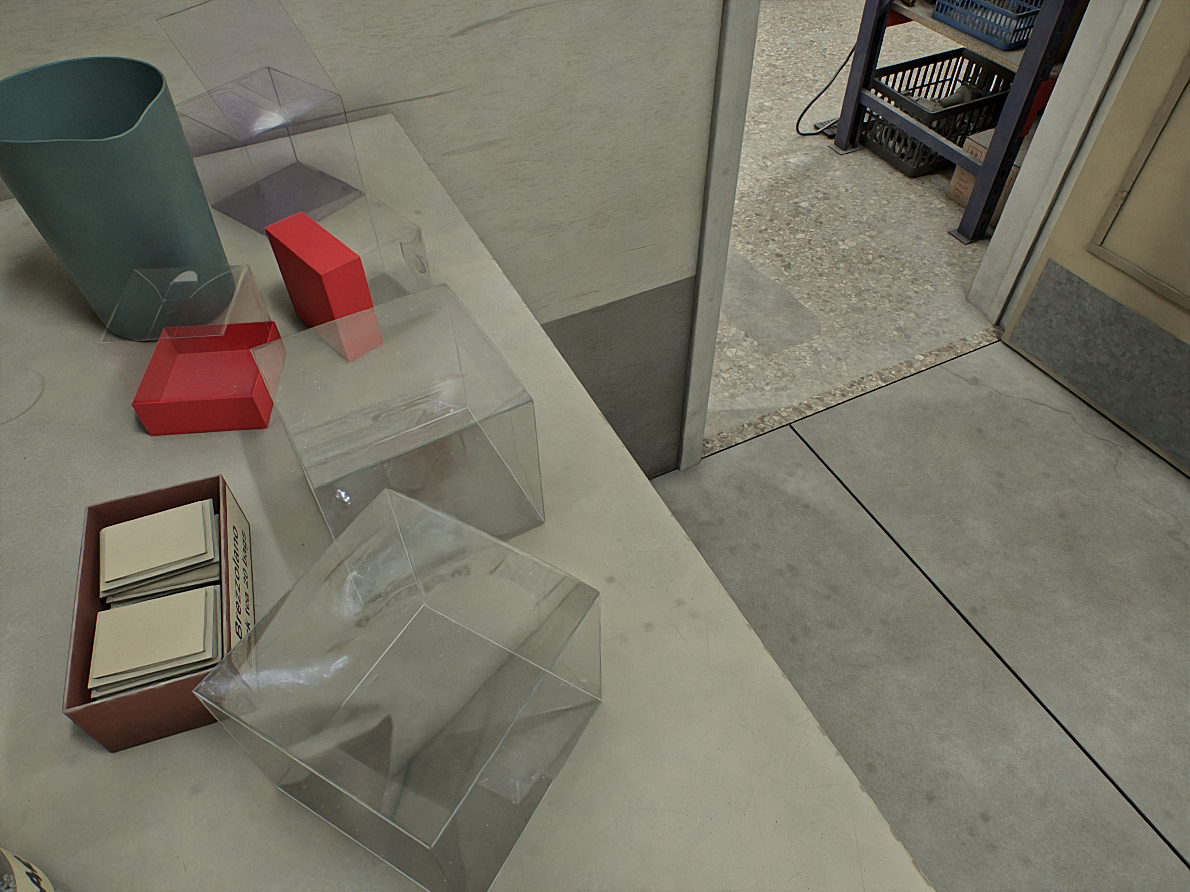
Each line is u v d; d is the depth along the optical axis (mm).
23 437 563
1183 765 1242
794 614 1424
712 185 1164
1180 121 1383
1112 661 1358
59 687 439
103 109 599
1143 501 1581
